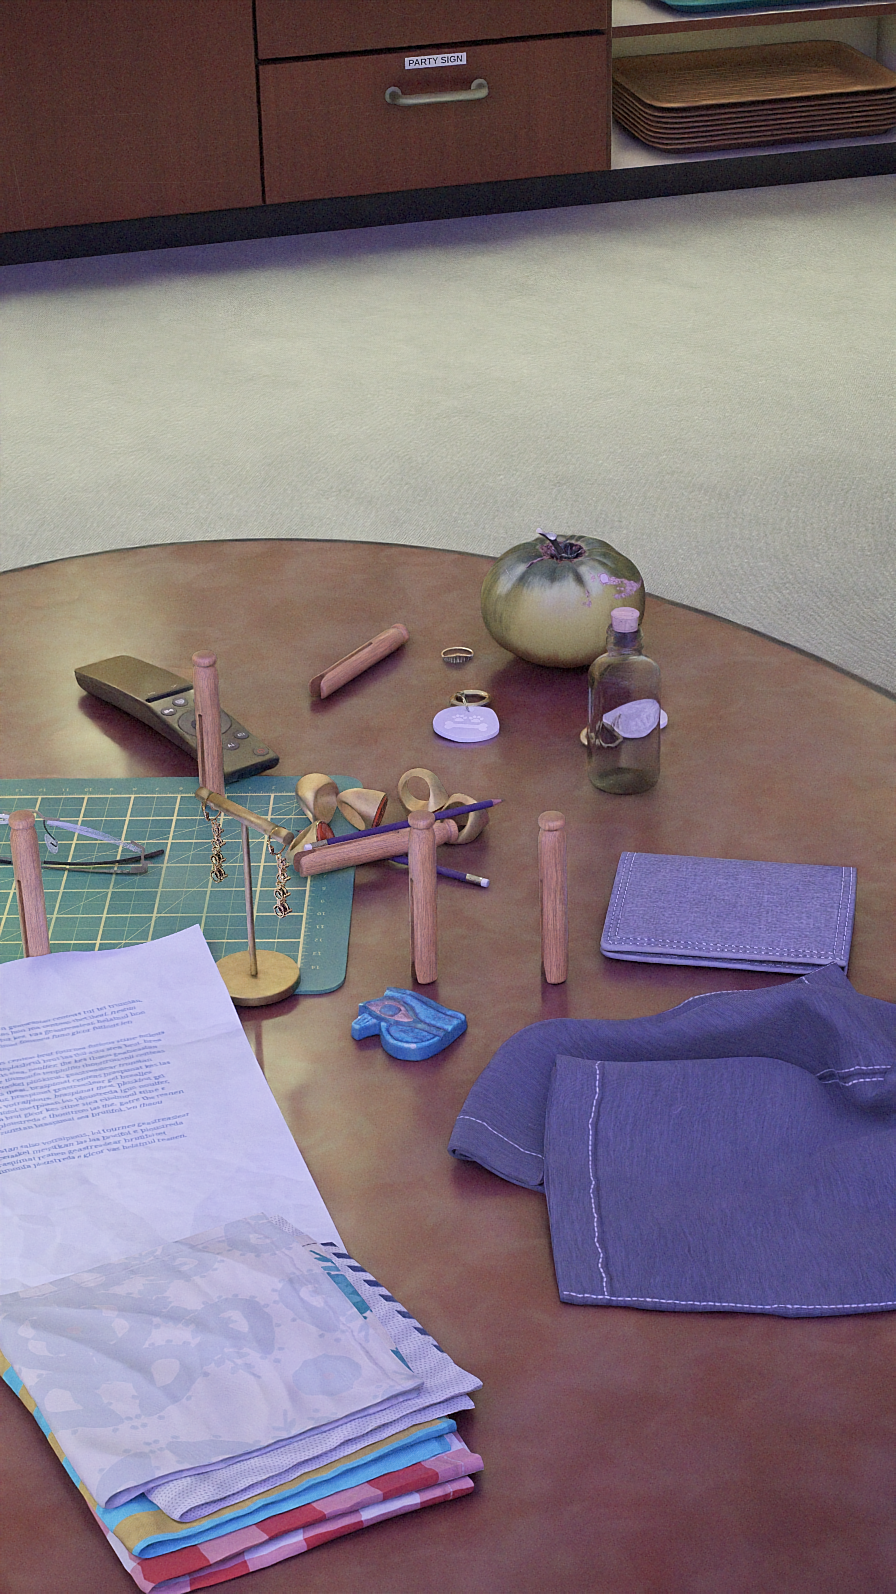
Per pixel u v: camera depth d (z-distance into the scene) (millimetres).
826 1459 1096
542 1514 1073
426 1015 1361
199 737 1534
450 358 3719
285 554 1861
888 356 3689
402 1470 1089
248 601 1798
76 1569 1053
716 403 3555
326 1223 1234
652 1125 1264
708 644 1728
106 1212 1244
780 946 1401
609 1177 1241
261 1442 1085
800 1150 1266
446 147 4174
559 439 3461
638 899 1441
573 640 1663
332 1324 1148
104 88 4005
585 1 4127
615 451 3423
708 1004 1286
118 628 1768
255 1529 1061
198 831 1536
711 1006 1284
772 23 4239
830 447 3419
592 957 1419
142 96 4024
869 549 3154
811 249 4081
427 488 3336
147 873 1498
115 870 1495
